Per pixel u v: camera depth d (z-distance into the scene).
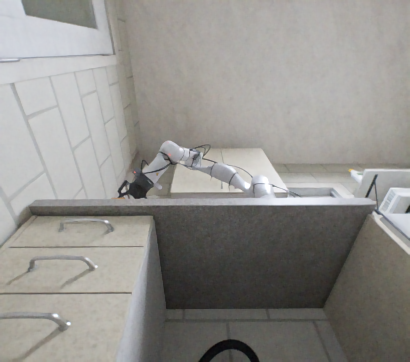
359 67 1.967
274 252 0.869
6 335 0.447
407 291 0.626
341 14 1.775
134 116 2.039
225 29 1.822
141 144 2.280
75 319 0.472
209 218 0.781
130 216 0.763
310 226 0.802
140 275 0.598
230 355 0.913
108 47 1.466
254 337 0.968
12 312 0.442
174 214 0.772
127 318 0.493
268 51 1.902
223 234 0.820
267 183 1.055
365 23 1.805
